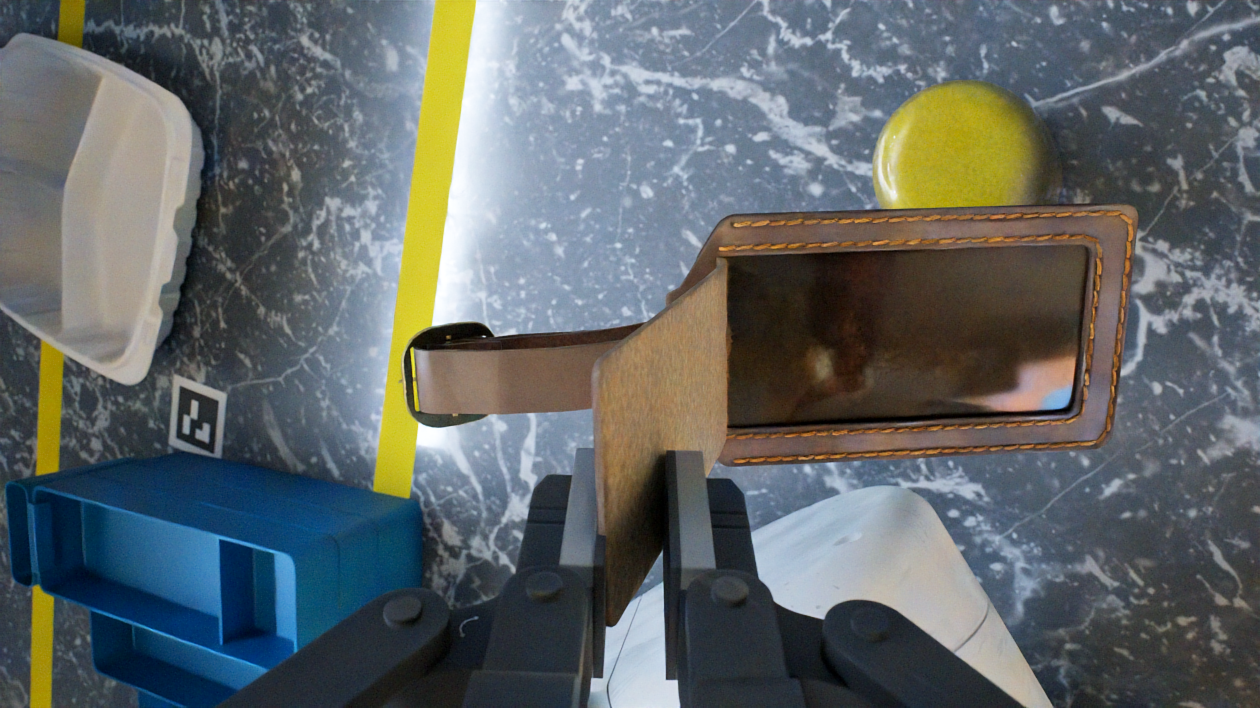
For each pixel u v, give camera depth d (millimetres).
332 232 593
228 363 648
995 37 414
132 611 563
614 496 137
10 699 824
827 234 217
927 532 244
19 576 598
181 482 599
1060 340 229
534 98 518
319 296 604
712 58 472
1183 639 409
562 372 210
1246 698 400
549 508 149
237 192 625
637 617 301
